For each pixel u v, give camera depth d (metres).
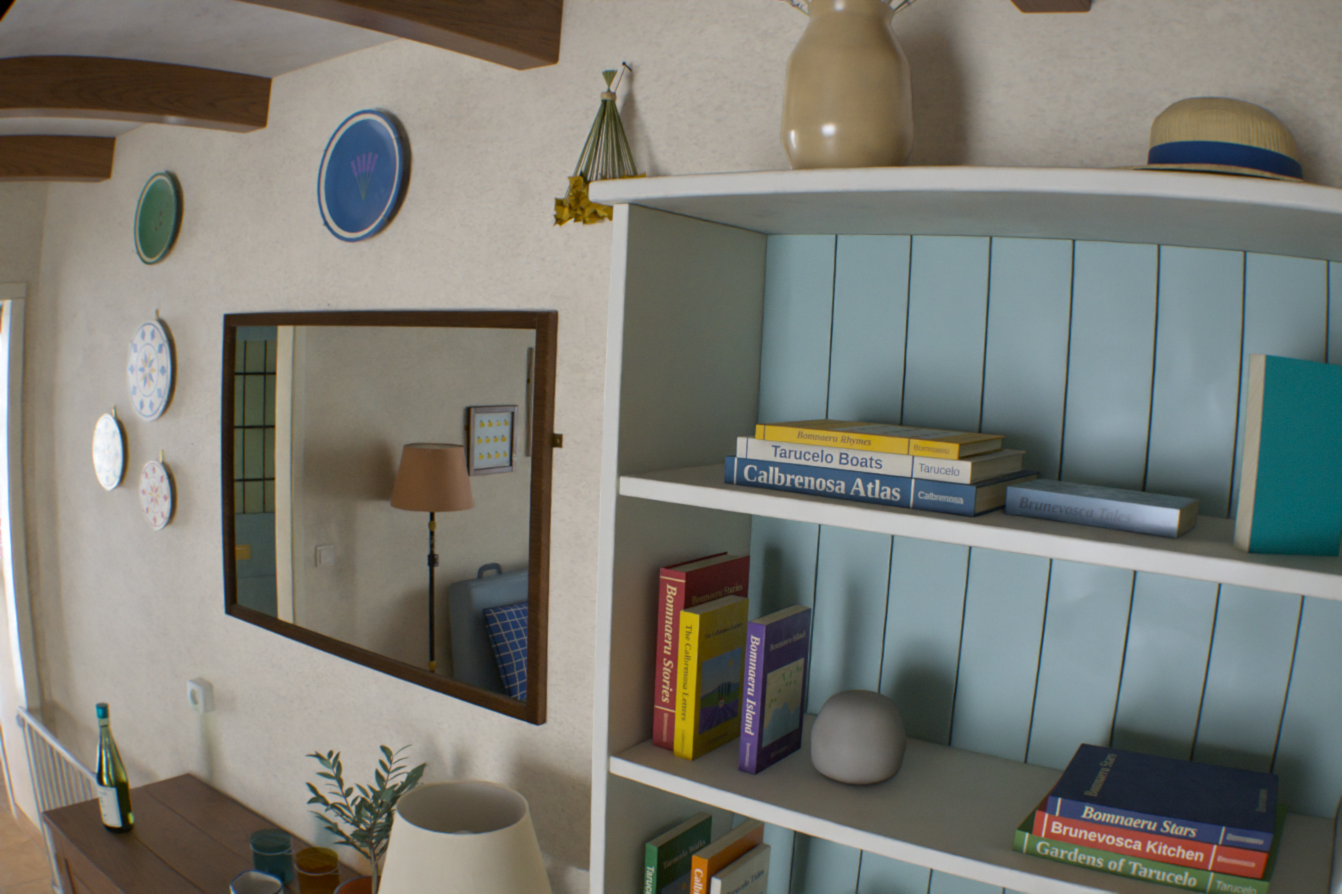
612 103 1.474
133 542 2.494
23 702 2.941
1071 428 1.186
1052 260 1.177
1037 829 0.987
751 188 1.026
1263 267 1.038
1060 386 1.189
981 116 1.224
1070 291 1.170
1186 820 0.903
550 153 1.602
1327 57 0.960
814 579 1.395
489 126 1.669
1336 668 1.026
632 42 1.498
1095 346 1.160
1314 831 1.002
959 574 1.281
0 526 3.070
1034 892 0.954
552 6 1.545
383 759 1.971
